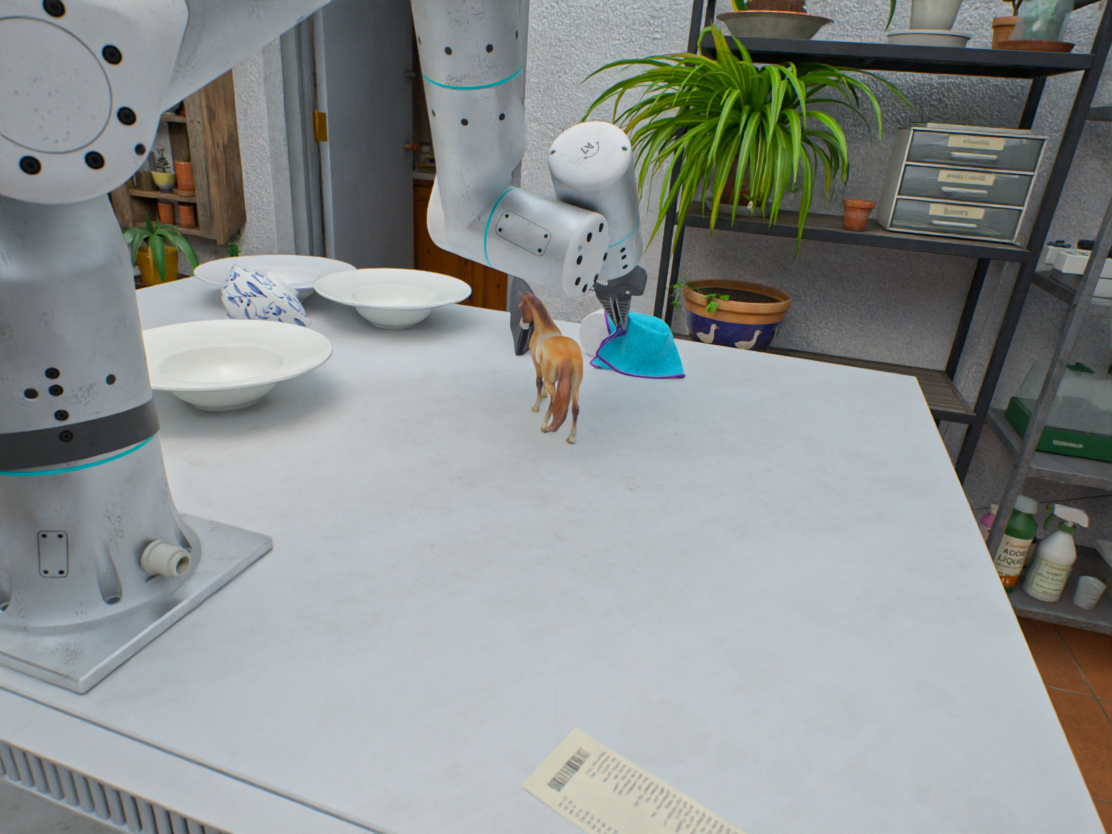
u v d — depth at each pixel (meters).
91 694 0.488
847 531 0.759
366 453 0.846
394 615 0.585
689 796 0.448
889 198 1.686
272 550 0.655
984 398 1.660
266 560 0.641
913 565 0.708
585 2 1.915
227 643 0.542
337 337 1.241
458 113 0.733
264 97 2.253
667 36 1.893
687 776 0.462
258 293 1.096
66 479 0.501
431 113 0.757
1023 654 0.596
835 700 0.532
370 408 0.969
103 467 0.515
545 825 0.423
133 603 0.546
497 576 0.643
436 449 0.869
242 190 2.377
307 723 0.479
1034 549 2.025
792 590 0.655
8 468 0.483
